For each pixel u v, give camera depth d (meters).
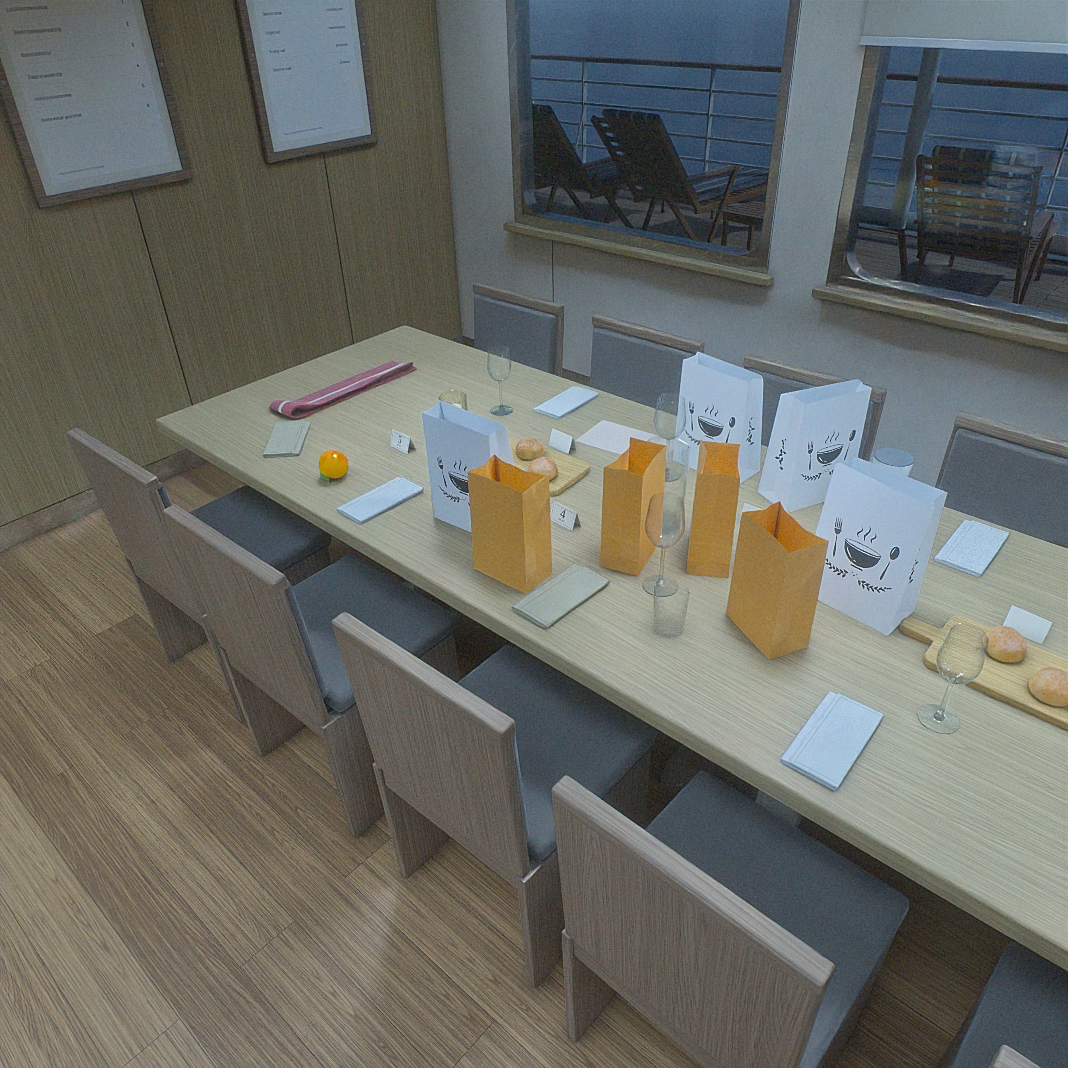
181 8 3.000
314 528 2.452
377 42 3.647
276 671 1.886
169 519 1.827
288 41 3.326
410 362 2.694
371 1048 1.699
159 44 2.967
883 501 1.534
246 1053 1.695
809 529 1.908
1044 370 2.777
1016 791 1.295
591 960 1.437
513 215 4.061
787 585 1.460
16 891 2.011
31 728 2.456
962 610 1.658
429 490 2.093
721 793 1.634
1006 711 1.433
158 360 3.433
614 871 1.179
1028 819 1.251
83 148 2.914
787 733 1.407
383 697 1.532
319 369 2.751
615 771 1.692
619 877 1.178
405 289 4.290
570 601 1.695
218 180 3.343
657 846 1.104
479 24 3.684
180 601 2.285
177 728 2.445
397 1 3.645
